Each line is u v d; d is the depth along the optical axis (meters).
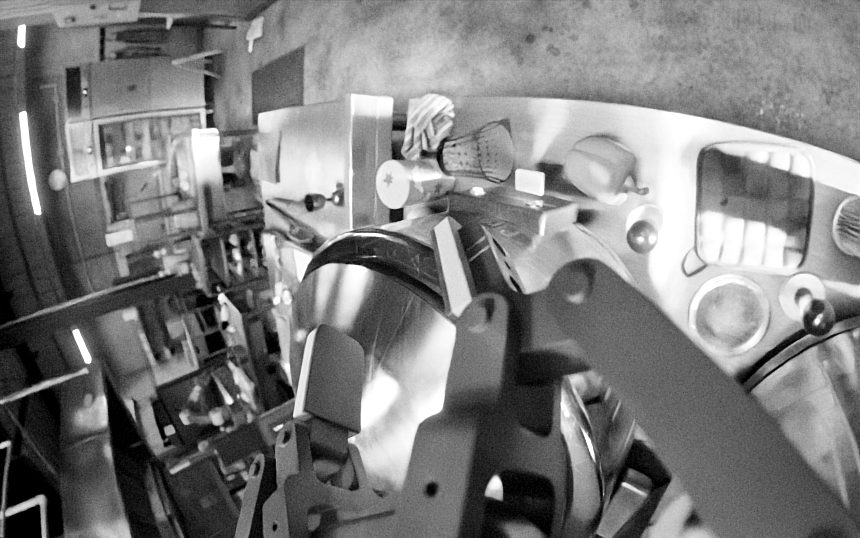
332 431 0.096
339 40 1.803
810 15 0.417
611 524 0.255
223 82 3.383
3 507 0.516
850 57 0.373
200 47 3.821
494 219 0.341
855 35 0.332
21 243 2.712
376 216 0.670
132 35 2.980
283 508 0.061
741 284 0.305
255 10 2.328
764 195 0.260
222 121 3.640
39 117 2.459
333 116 0.679
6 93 1.993
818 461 0.127
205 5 1.997
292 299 1.023
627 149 0.334
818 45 0.438
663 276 0.379
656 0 0.740
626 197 0.388
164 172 3.619
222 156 2.856
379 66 1.647
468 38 1.258
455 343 0.062
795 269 0.248
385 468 0.251
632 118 0.352
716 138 0.289
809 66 0.485
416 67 1.489
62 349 3.450
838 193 0.197
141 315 4.407
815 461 0.130
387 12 1.496
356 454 0.097
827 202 0.210
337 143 0.693
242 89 2.994
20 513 1.339
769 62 0.574
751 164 0.261
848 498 0.083
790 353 0.245
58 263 3.218
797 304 0.243
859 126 0.423
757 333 0.298
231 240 2.222
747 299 0.304
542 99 0.426
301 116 0.768
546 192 0.466
